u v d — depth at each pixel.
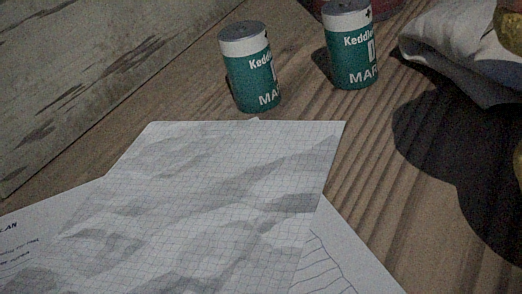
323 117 0.353
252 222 0.280
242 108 0.376
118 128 0.399
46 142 0.373
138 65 0.445
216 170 0.325
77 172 0.359
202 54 0.481
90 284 0.264
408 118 0.331
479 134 0.304
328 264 0.246
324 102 0.368
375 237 0.255
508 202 0.256
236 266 0.256
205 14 0.519
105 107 0.417
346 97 0.367
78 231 0.304
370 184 0.288
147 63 0.454
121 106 0.428
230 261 0.260
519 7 0.166
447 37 0.323
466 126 0.312
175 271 0.262
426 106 0.338
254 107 0.371
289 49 0.452
